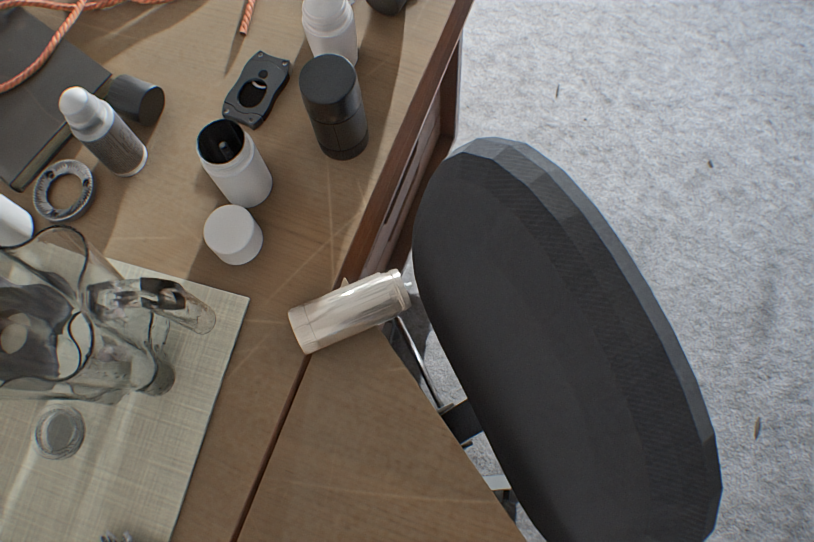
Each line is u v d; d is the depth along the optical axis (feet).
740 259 4.223
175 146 2.037
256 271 1.901
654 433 1.285
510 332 1.679
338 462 1.736
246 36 2.138
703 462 1.254
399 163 2.020
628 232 4.326
